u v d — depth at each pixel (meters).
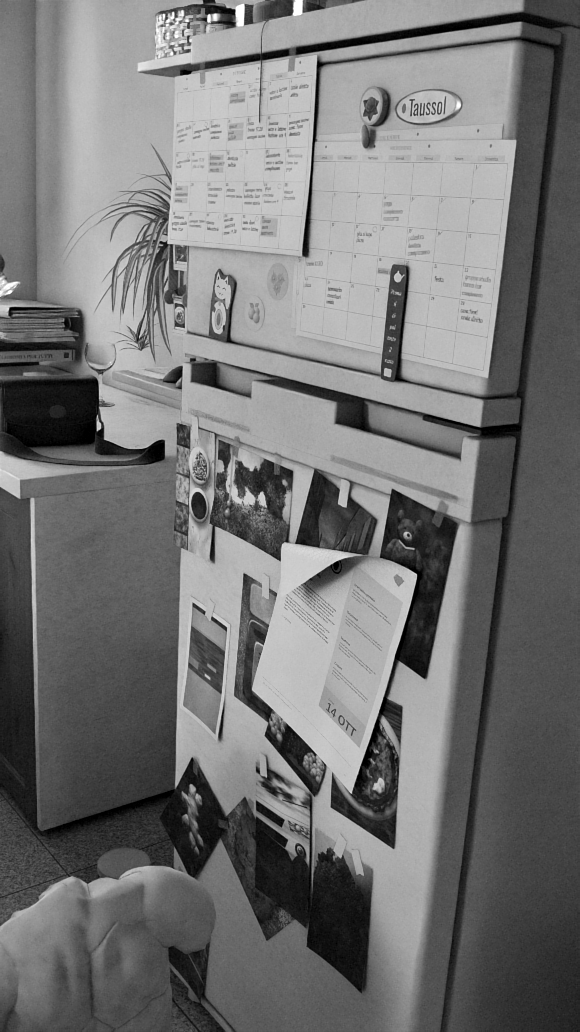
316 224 1.114
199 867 1.516
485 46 0.899
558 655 1.136
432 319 0.990
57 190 3.018
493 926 1.202
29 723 2.015
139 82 2.564
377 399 1.072
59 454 2.031
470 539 0.997
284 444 1.215
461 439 1.038
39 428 2.074
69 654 1.978
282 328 1.190
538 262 0.960
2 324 2.851
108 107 2.708
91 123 2.796
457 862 1.123
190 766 1.500
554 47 0.913
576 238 0.975
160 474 2.000
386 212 1.023
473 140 0.920
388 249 1.028
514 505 1.024
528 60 0.878
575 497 1.079
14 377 2.059
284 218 1.149
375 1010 1.212
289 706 1.260
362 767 1.172
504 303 0.938
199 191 1.284
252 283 1.227
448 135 0.945
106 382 2.914
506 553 1.039
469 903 1.158
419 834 1.106
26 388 2.038
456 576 1.012
